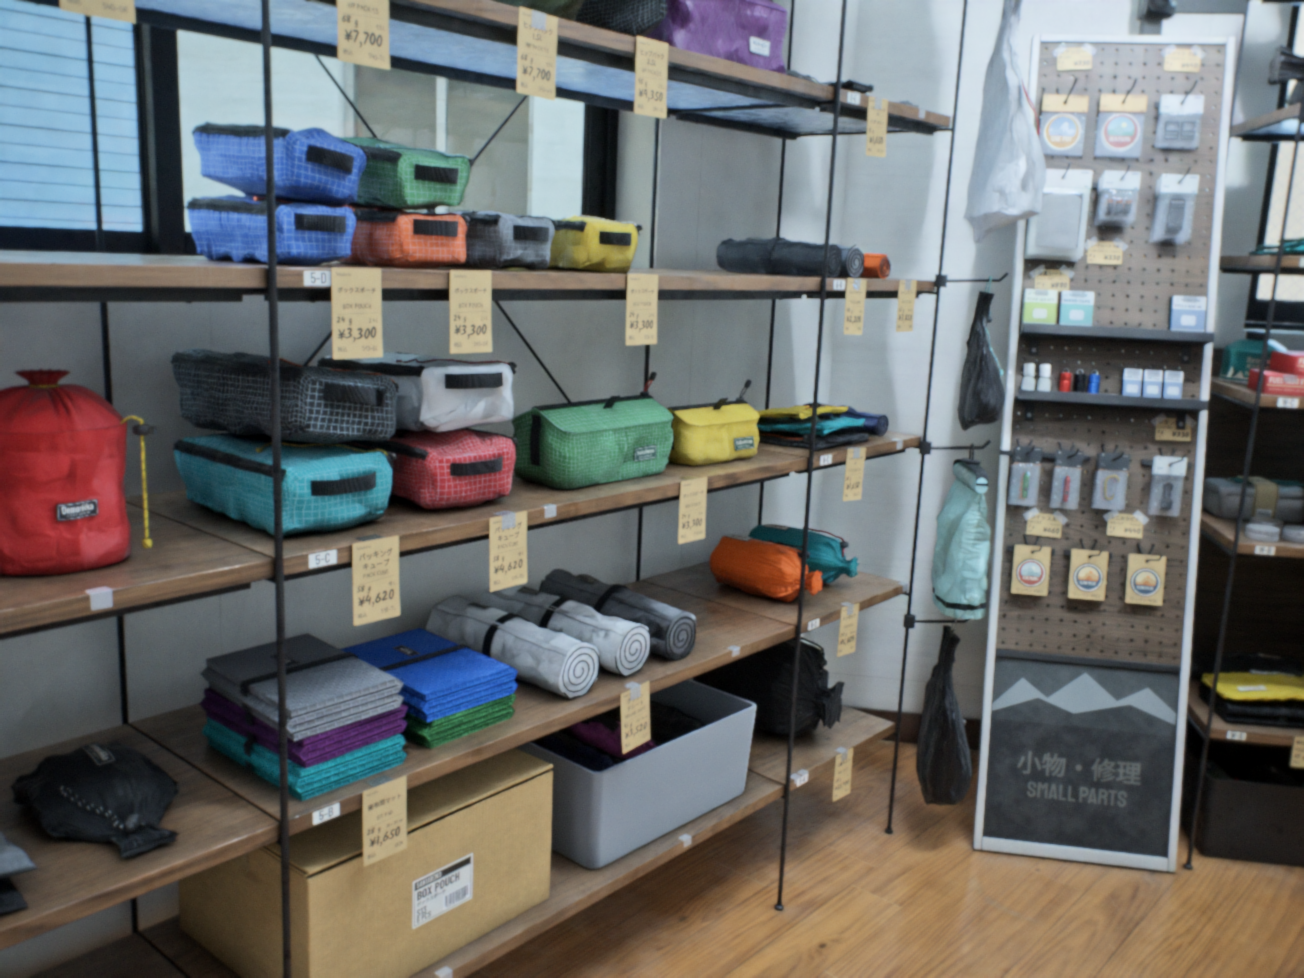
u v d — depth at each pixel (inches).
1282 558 78.20
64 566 39.11
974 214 74.77
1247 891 79.42
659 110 53.79
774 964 68.75
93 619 38.54
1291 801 81.84
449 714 52.06
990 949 71.28
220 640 57.45
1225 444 92.14
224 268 39.07
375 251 47.55
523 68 47.36
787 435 73.86
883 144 69.25
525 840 56.99
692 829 66.85
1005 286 92.85
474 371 50.76
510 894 56.78
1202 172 81.79
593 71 57.99
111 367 51.19
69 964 52.32
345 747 47.61
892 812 84.77
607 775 60.72
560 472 55.86
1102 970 69.71
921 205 92.61
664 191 76.89
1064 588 82.59
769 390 87.36
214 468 46.98
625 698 59.30
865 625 99.98
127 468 52.47
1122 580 82.05
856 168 92.81
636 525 80.40
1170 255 81.98
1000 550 83.09
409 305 62.76
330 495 45.02
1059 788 82.47
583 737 70.25
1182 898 78.13
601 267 55.69
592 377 74.58
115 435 39.94
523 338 67.96
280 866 48.38
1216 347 91.36
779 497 93.50
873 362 95.56
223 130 44.07
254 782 47.67
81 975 51.60
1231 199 89.14
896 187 92.64
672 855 64.88
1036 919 74.78
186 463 48.63
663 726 71.50
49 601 36.54
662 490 58.85
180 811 45.06
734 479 63.45
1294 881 81.04
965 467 79.97
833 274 69.51
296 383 44.23
